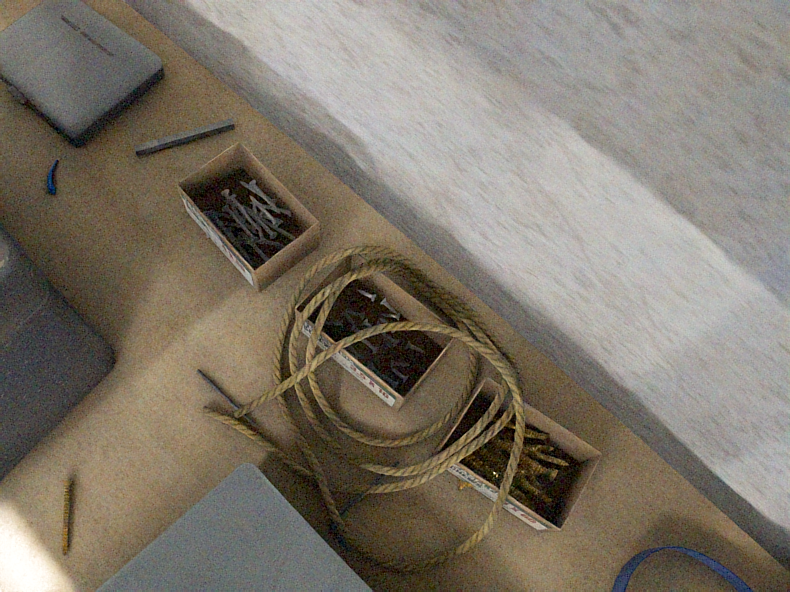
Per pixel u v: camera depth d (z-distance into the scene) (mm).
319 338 497
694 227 363
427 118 490
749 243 337
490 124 441
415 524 468
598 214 422
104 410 482
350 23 473
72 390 457
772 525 506
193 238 553
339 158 645
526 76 383
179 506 457
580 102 365
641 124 342
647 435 571
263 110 697
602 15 310
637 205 388
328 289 477
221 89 626
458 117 461
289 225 564
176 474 467
